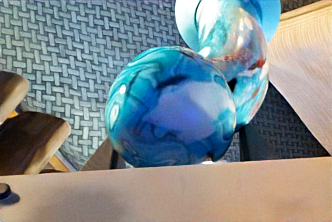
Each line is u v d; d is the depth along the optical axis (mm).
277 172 193
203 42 306
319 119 1122
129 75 235
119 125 227
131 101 228
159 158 230
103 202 186
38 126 856
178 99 226
